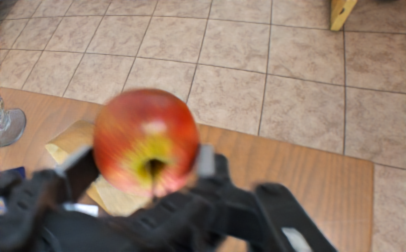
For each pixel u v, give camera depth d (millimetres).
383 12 952
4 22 2193
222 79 1159
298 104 959
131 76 1379
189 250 74
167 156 120
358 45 941
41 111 421
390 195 701
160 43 1401
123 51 1481
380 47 900
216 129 296
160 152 119
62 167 130
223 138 288
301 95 968
